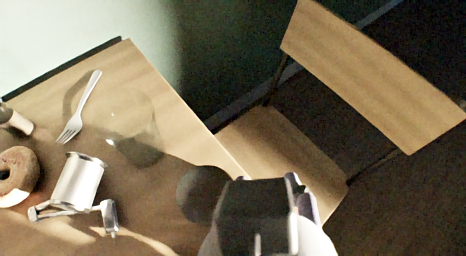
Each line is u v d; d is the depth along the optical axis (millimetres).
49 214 306
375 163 548
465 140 1282
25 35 371
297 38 540
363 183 1127
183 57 700
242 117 744
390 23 1780
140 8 489
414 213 1061
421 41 1704
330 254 108
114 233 303
